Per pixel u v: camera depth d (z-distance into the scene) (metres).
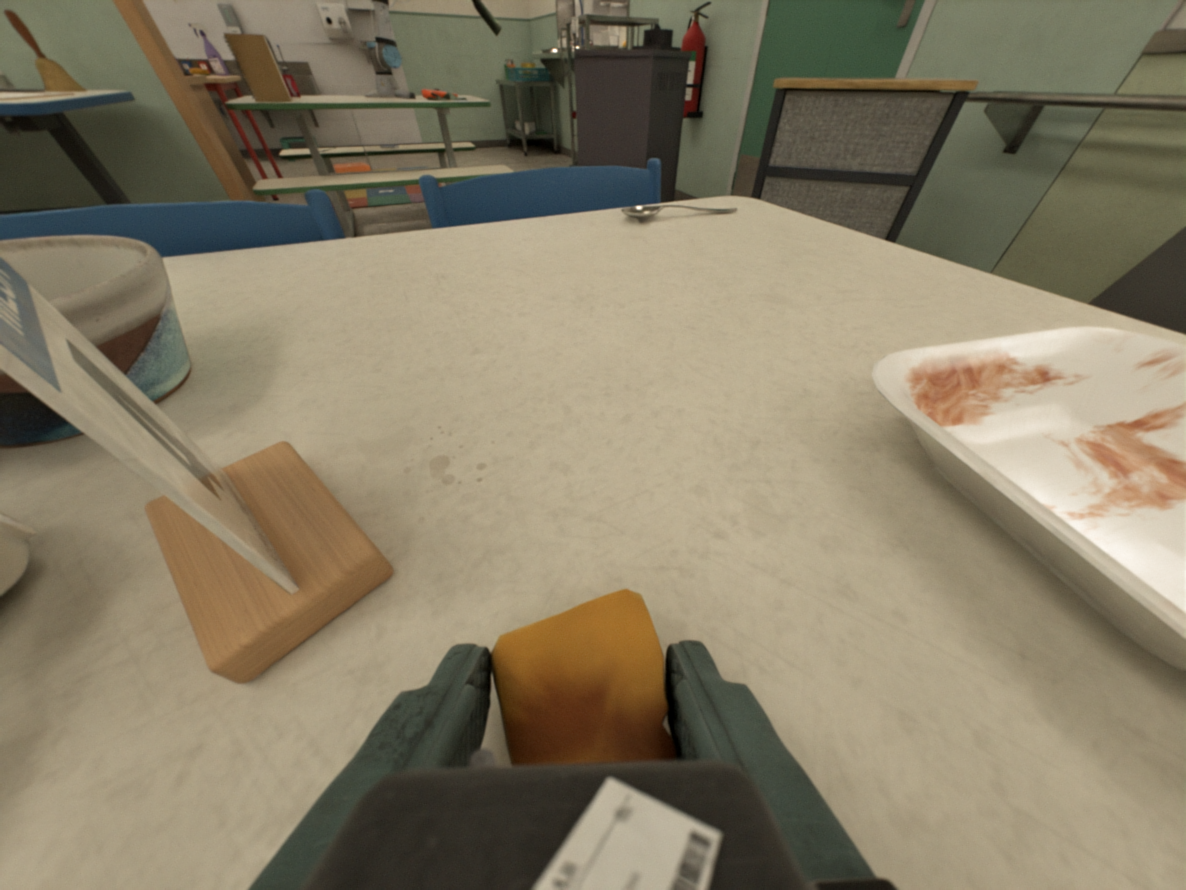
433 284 0.381
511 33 4.779
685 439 0.224
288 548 0.151
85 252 0.253
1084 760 0.121
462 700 0.089
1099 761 0.121
